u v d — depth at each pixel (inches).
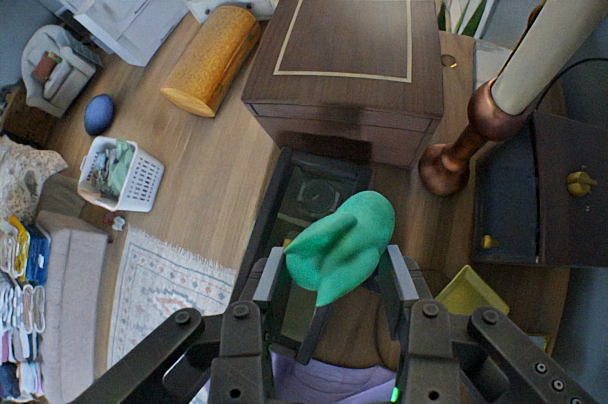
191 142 59.15
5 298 28.90
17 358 30.10
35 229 41.87
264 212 10.40
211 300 48.09
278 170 10.71
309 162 10.49
